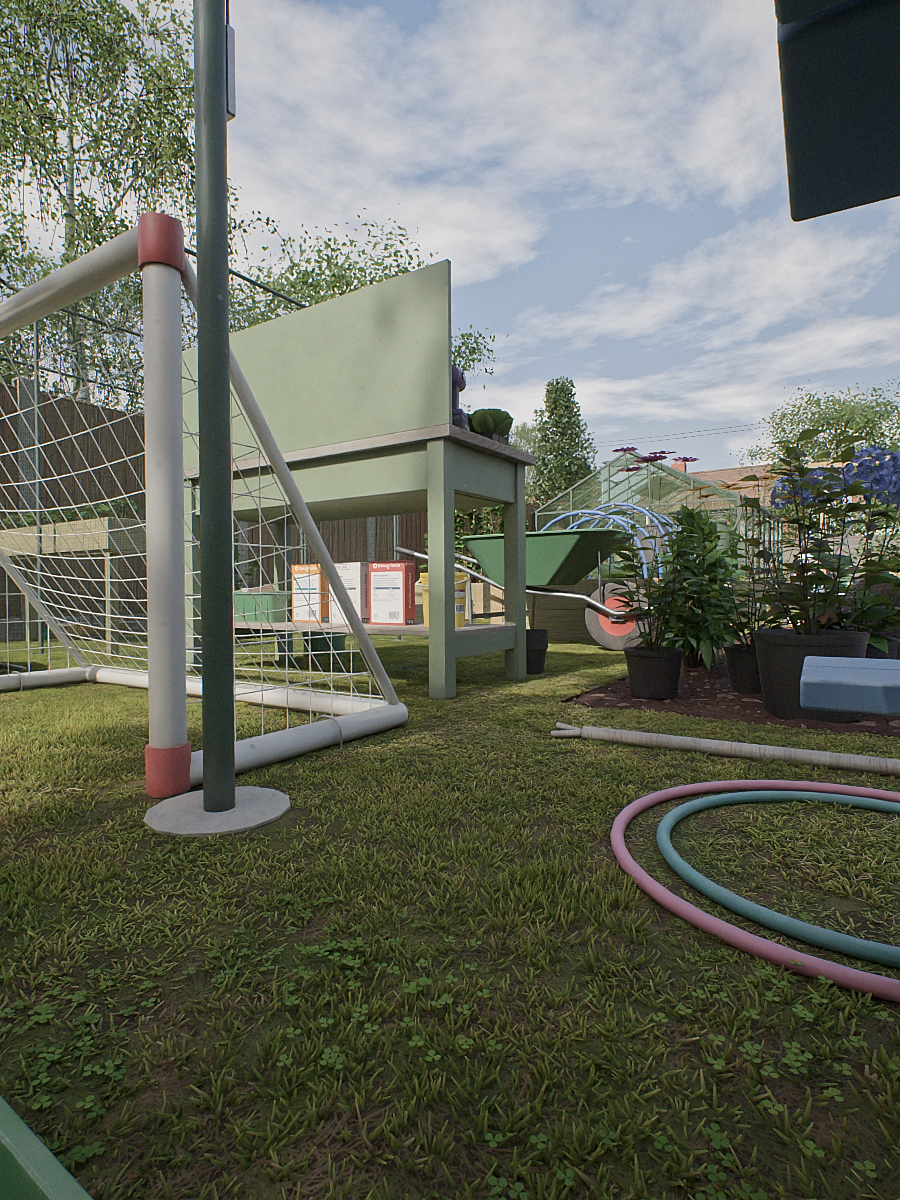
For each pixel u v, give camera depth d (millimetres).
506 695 2075
